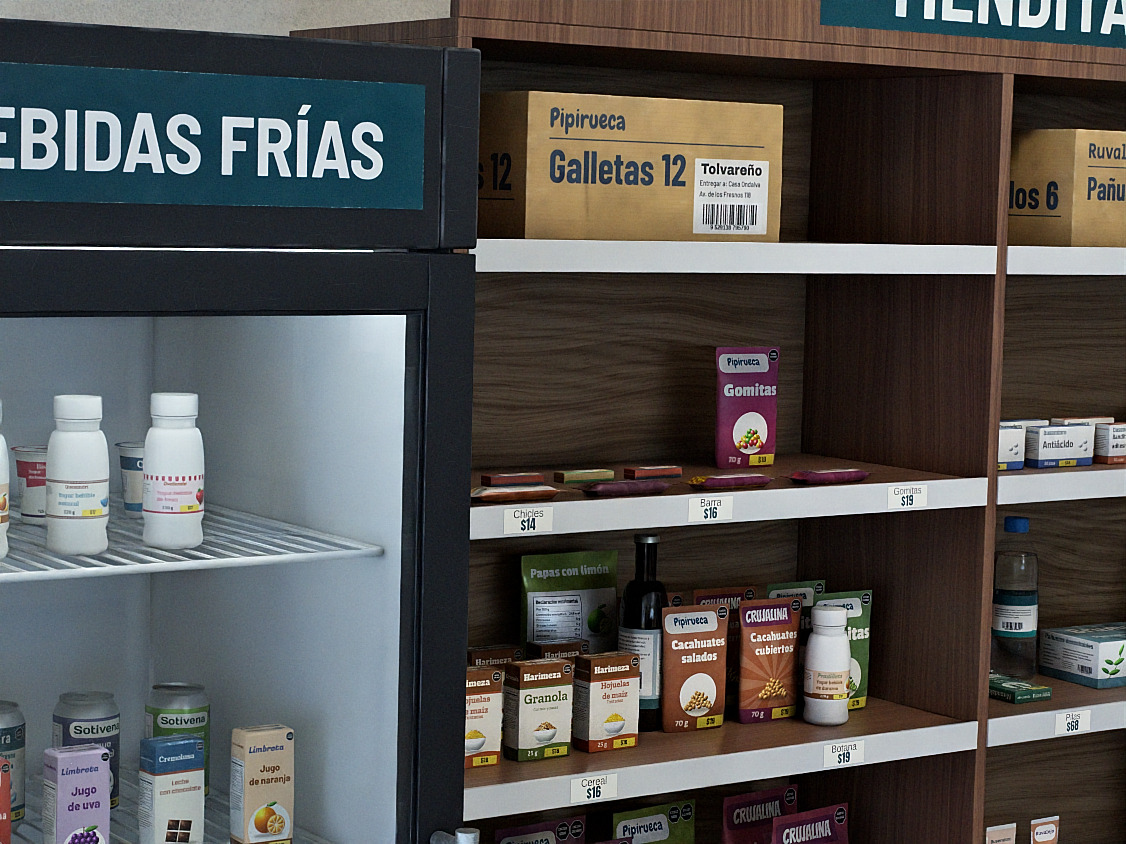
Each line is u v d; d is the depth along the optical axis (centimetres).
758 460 313.3
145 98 207.8
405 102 221.9
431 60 223.1
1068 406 361.8
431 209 224.4
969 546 308.1
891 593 320.0
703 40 275.1
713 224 282.2
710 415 324.8
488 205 272.1
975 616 307.6
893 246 293.2
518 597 310.2
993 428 305.2
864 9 287.4
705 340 323.3
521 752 281.2
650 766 279.5
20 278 203.0
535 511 267.6
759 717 305.4
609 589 307.2
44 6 271.2
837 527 328.3
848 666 304.9
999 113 301.7
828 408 329.0
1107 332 365.0
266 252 215.5
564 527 270.0
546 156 267.7
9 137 201.4
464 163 226.0
